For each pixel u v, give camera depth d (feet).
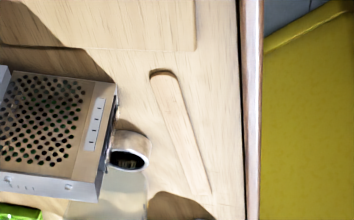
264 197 4.449
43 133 1.257
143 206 1.780
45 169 1.202
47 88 1.336
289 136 4.544
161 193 1.983
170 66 1.273
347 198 3.789
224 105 1.399
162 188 1.940
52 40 1.173
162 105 1.410
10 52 1.295
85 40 1.160
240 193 1.902
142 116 1.497
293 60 4.963
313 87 4.585
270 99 4.970
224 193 1.918
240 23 1.056
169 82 1.311
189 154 1.646
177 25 1.083
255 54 1.118
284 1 5.068
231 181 1.819
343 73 4.378
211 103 1.398
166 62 1.261
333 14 4.811
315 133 4.321
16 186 1.260
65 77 1.361
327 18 4.854
